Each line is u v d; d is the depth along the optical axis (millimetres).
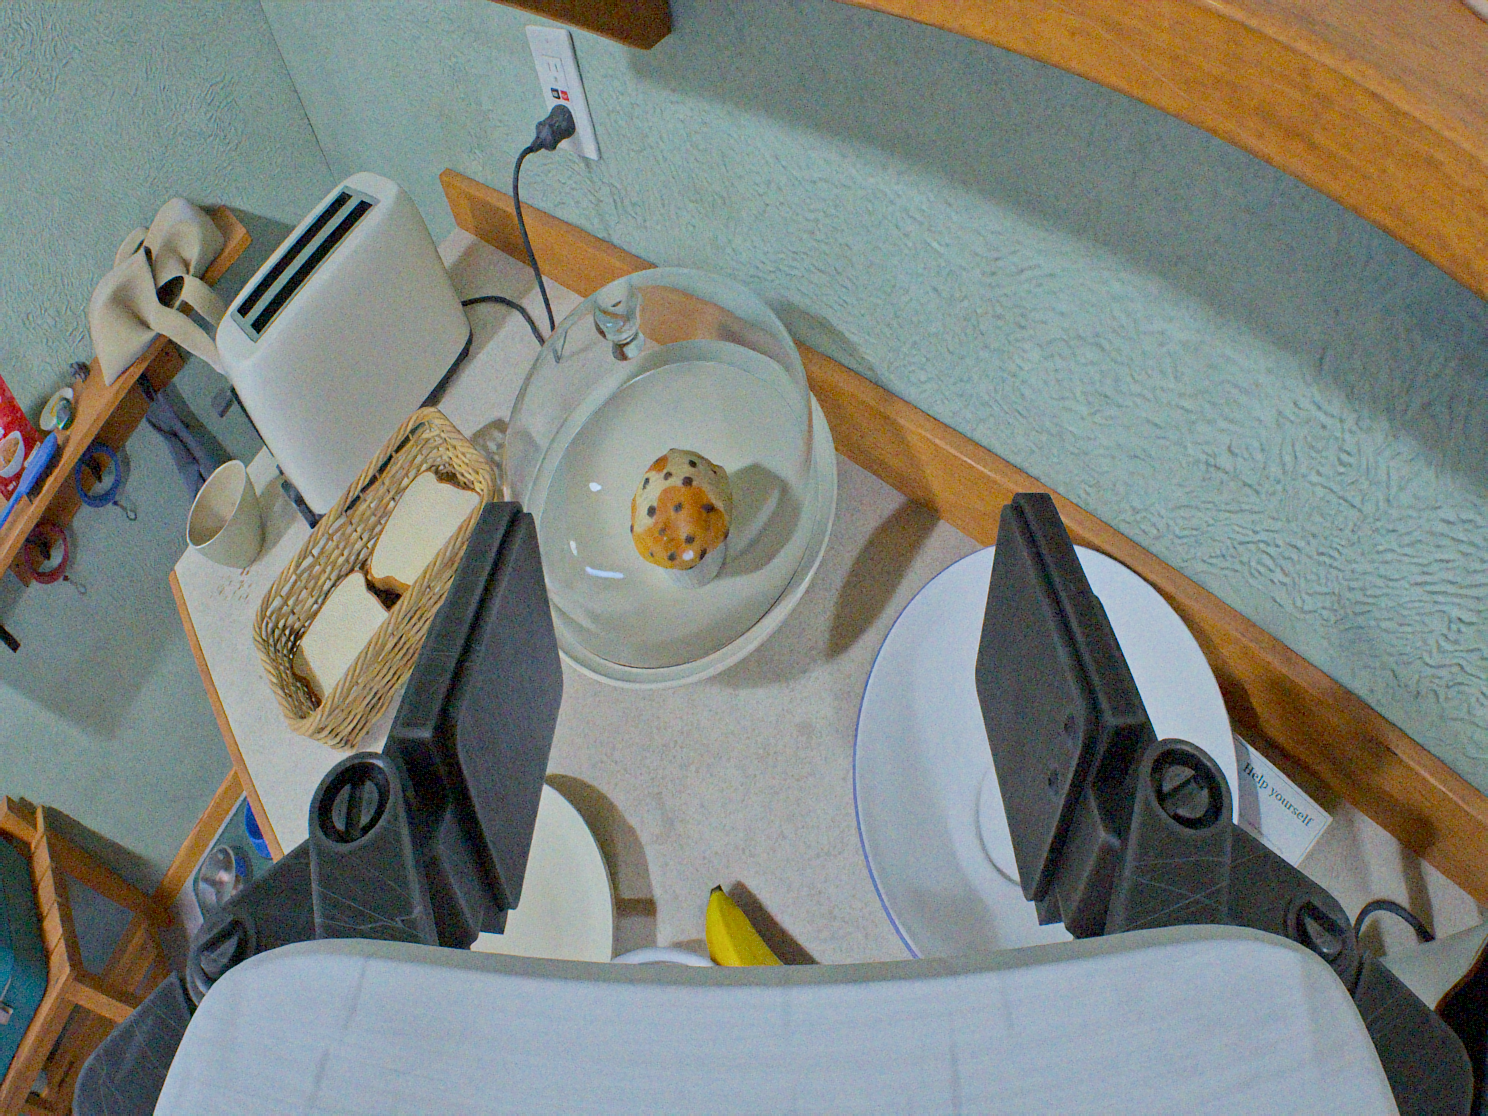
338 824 69
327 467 697
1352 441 324
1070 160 368
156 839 1428
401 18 772
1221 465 405
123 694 1273
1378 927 388
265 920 65
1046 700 88
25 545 958
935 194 450
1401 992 56
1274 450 368
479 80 742
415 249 713
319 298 631
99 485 1116
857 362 608
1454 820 357
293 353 622
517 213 655
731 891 499
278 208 1297
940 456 569
